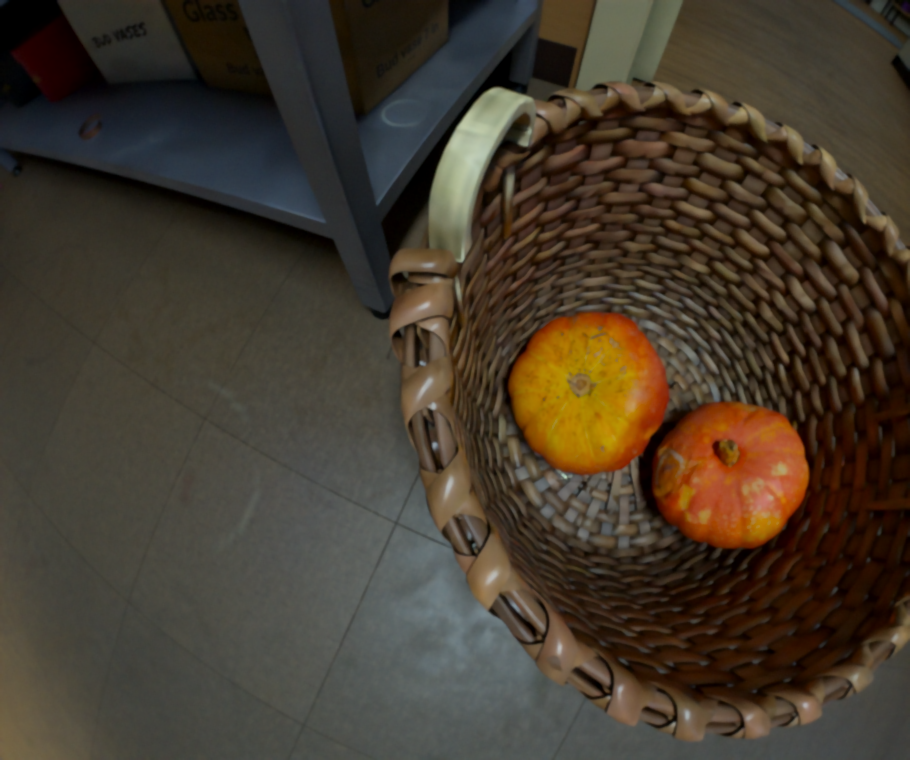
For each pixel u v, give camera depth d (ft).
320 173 0.965
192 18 1.103
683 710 0.463
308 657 1.357
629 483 1.601
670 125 1.036
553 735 1.263
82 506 1.494
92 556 1.418
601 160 1.139
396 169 1.287
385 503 1.573
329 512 1.555
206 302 1.852
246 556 1.481
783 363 1.418
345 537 1.525
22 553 1.367
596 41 1.981
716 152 1.090
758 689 0.566
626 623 0.977
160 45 1.330
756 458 1.173
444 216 0.623
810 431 1.260
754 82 2.684
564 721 1.284
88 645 1.260
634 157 1.153
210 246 1.964
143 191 2.129
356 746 1.233
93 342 1.778
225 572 1.453
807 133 2.491
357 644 1.386
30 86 1.664
